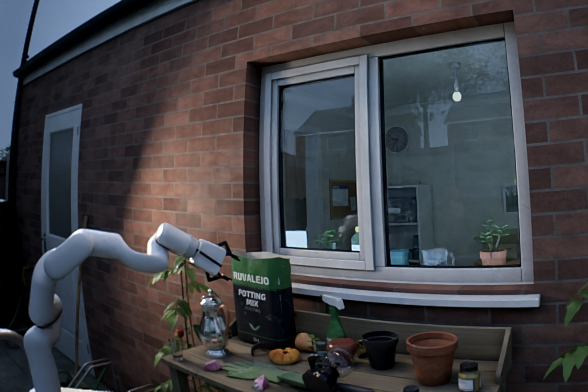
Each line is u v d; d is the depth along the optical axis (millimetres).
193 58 1985
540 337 1234
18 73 2987
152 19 2199
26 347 772
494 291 1314
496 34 1571
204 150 1848
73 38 2470
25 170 2796
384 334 1293
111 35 2356
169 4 2129
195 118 1905
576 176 1293
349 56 1770
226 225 1731
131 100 2156
